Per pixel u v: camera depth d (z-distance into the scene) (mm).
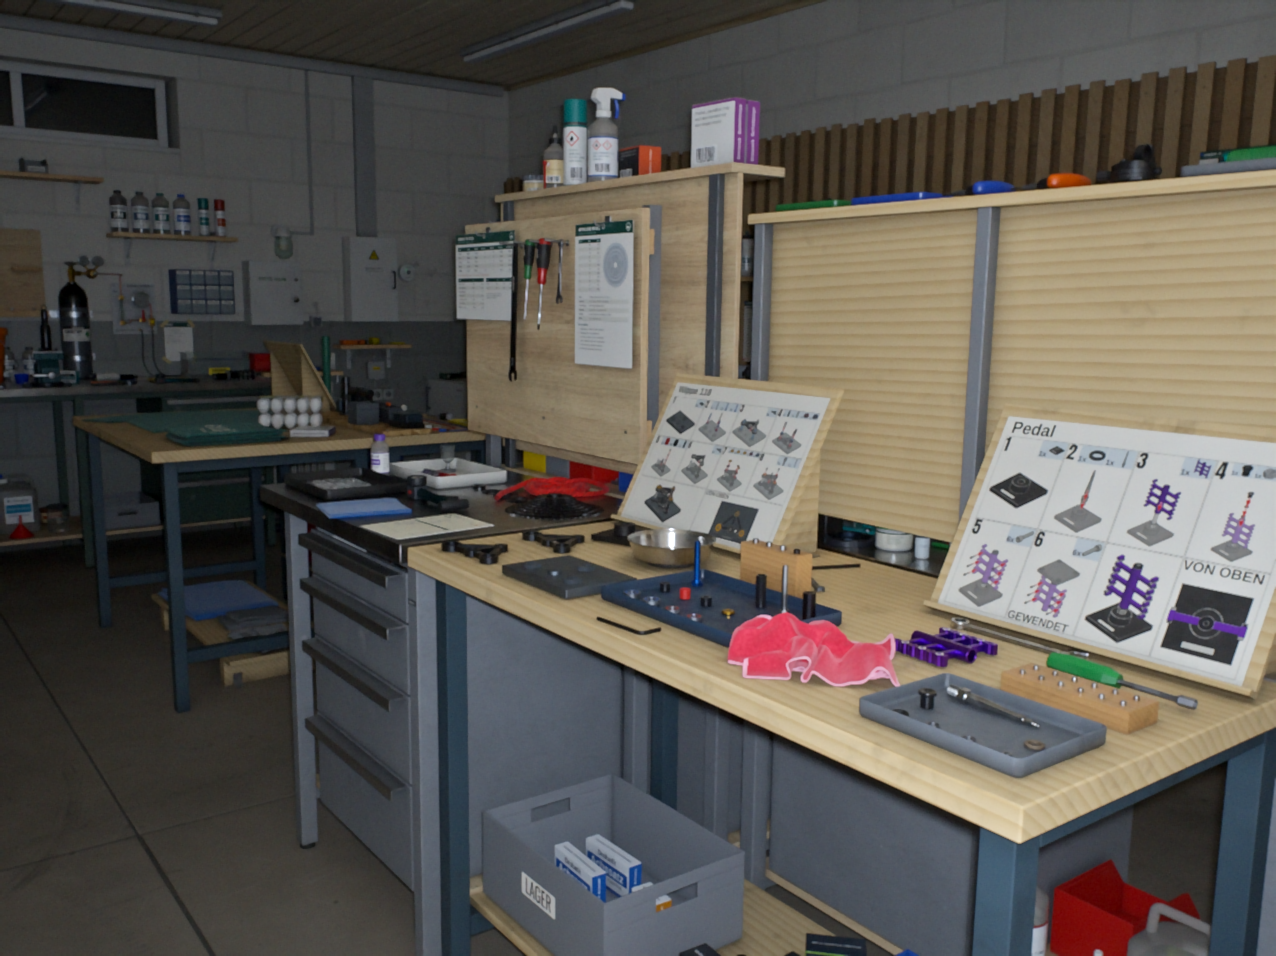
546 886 1909
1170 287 1495
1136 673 1334
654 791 2336
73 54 5706
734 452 2029
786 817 2255
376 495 2473
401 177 6837
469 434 4058
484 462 4146
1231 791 1357
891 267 1873
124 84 5976
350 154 6629
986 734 1130
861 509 1974
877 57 4751
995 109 4264
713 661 1358
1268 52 3510
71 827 2824
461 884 2047
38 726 3482
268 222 6399
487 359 2776
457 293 2846
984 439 1748
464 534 2078
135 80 6004
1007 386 1711
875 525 1951
